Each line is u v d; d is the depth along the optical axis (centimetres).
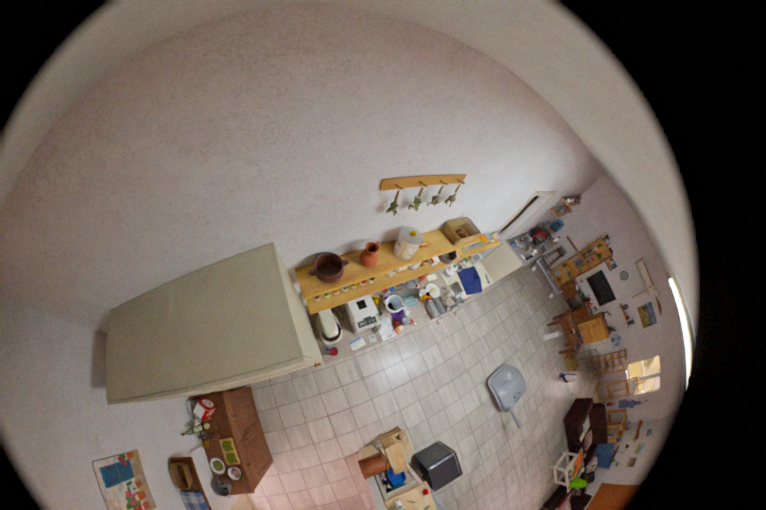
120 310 65.8
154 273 64.4
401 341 262.4
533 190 112.3
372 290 140.6
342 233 95.3
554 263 312.8
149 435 80.6
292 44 20.3
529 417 186.0
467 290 200.6
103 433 46.1
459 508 134.7
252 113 33.0
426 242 117.2
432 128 49.7
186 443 111.3
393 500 107.9
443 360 246.9
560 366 216.2
